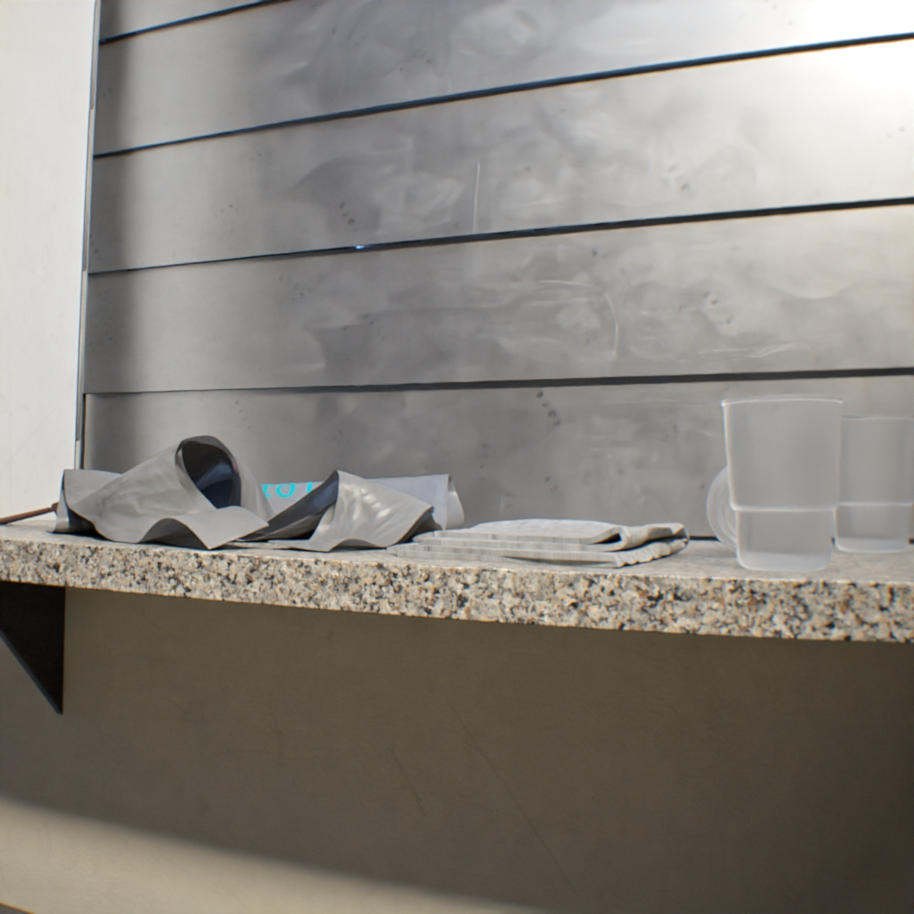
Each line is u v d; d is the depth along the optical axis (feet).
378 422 3.606
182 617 2.890
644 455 3.154
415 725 2.526
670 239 3.149
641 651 2.282
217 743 2.795
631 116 3.214
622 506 3.171
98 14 4.134
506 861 2.377
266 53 3.881
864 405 2.852
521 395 3.367
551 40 3.337
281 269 3.824
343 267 3.699
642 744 2.257
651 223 3.182
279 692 2.719
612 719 2.296
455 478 3.449
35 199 3.775
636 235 3.202
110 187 4.223
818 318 2.913
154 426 4.069
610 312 3.221
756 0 3.020
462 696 2.476
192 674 2.855
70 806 3.018
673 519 3.091
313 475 3.709
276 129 3.860
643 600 1.811
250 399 3.868
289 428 3.775
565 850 2.312
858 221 2.879
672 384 3.133
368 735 2.584
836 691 2.069
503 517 3.355
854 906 1.991
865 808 2.009
